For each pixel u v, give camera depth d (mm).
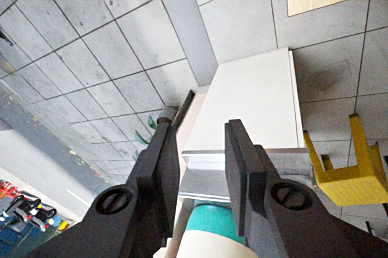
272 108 770
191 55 1336
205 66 1362
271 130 686
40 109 2535
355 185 1088
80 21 1424
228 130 79
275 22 1049
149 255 57
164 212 62
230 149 72
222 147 720
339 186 1134
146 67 1528
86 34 1491
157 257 663
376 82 1099
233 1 1041
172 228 70
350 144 1441
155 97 1728
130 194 55
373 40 972
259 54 1174
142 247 54
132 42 1409
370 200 1135
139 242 52
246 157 59
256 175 53
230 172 76
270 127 699
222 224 582
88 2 1302
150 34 1322
